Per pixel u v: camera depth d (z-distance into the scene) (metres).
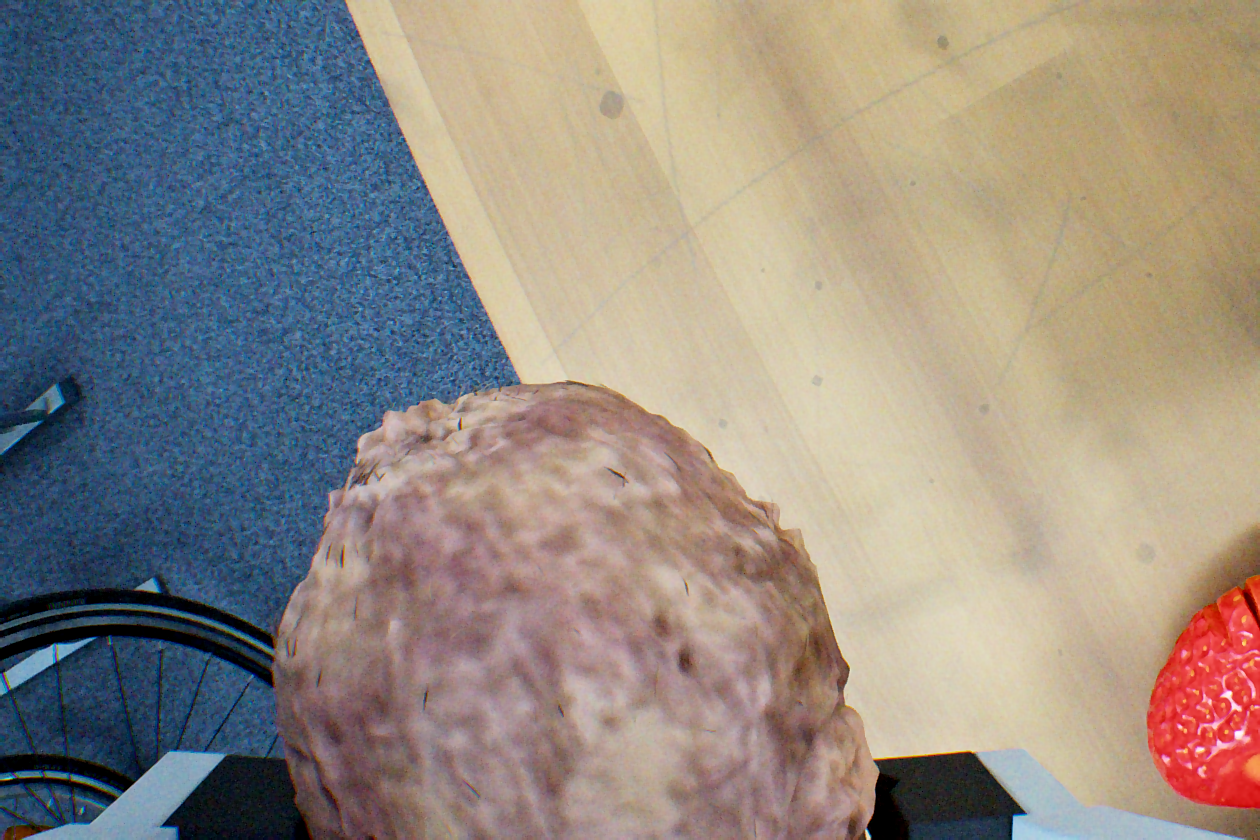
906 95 0.213
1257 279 0.201
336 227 1.169
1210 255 0.203
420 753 0.058
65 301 1.276
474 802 0.057
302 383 1.190
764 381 0.222
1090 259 0.208
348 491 0.070
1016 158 0.209
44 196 1.276
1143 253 0.205
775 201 0.220
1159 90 0.203
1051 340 0.210
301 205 1.178
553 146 0.229
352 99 1.156
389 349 1.161
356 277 1.166
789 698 0.070
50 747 1.340
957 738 0.218
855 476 0.219
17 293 1.298
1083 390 0.209
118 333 1.255
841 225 0.217
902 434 0.217
